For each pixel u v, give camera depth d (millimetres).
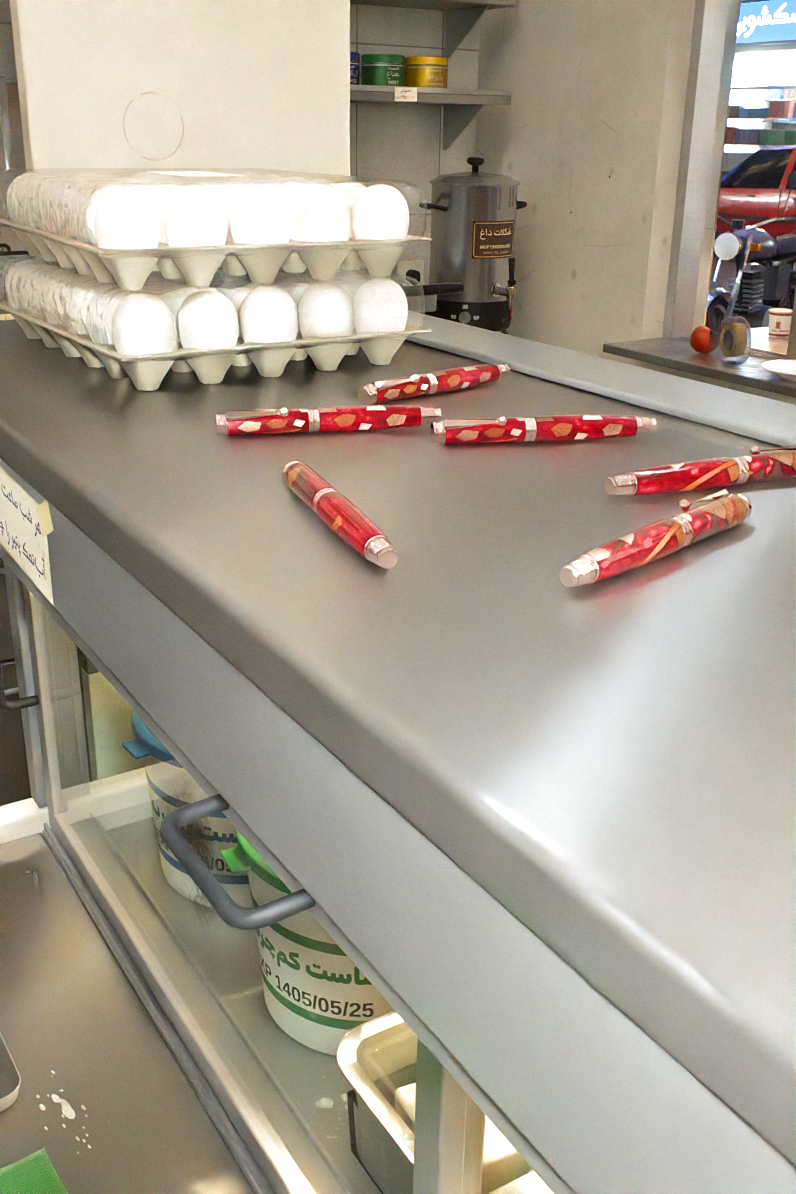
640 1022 272
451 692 377
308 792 420
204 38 1121
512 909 311
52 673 1157
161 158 1136
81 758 1237
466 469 626
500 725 357
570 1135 313
